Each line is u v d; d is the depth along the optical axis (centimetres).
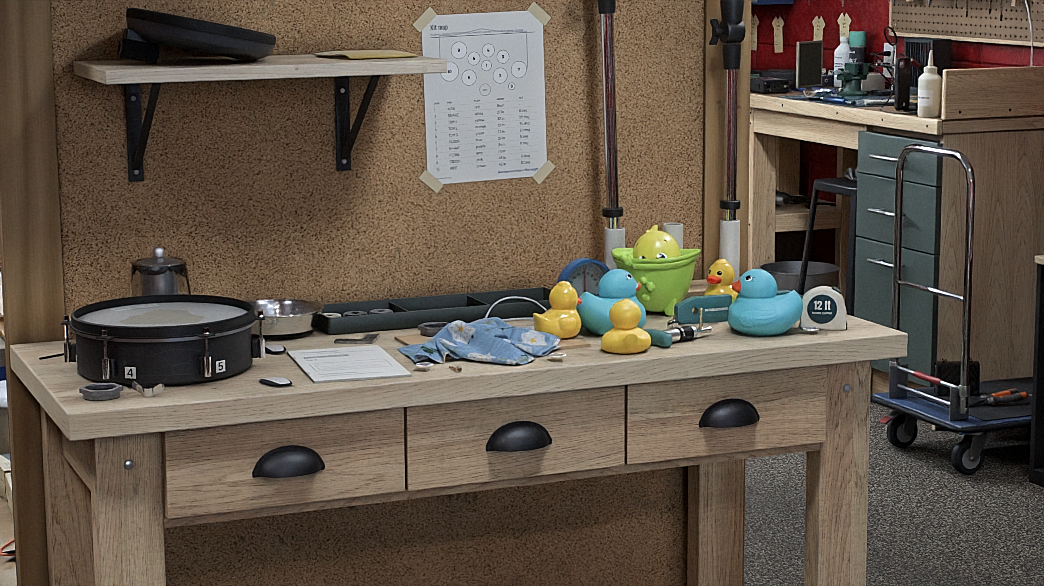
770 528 484.5
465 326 299.0
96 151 310.7
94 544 274.7
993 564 455.4
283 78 320.4
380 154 328.7
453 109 332.3
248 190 321.0
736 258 346.1
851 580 320.1
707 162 351.5
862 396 315.4
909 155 576.8
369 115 326.9
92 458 271.1
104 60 308.4
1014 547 468.0
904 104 590.5
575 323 306.1
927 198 570.0
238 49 293.8
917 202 574.8
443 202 334.3
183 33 290.6
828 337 309.1
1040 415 519.8
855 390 314.7
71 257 311.8
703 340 307.6
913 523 487.7
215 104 316.8
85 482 290.8
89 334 278.6
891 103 611.6
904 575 448.1
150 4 310.3
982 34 616.8
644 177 348.0
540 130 338.9
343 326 314.1
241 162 319.9
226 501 275.6
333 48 322.8
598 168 344.3
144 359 276.8
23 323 309.9
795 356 304.7
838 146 680.8
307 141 323.5
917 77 633.4
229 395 272.8
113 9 308.3
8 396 313.5
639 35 343.3
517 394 287.7
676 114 348.4
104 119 310.4
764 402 306.5
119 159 312.3
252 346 289.4
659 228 350.7
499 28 333.1
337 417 280.0
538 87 337.5
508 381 286.8
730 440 305.2
